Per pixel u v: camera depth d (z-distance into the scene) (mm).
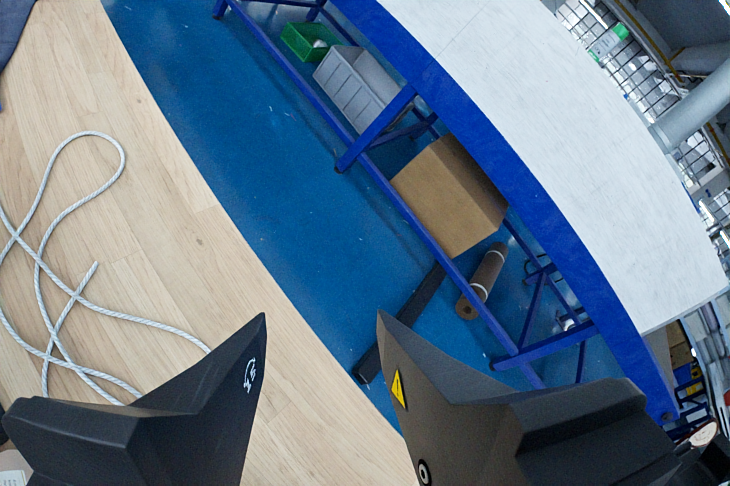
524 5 1138
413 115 2997
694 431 1200
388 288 1722
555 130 1235
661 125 1192
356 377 1334
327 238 1677
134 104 471
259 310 421
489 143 1407
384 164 2305
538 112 1251
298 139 1952
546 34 1133
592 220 1250
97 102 432
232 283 420
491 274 2081
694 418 3415
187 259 402
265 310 426
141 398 63
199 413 61
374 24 1511
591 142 1168
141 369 305
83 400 254
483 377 74
